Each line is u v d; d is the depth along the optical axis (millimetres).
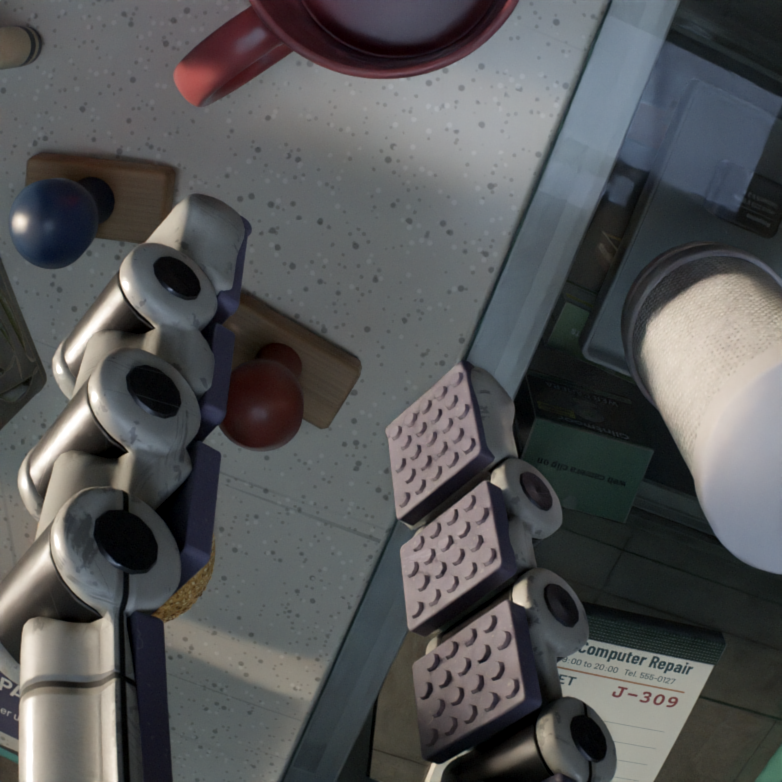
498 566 157
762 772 456
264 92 365
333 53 294
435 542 172
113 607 102
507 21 350
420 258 383
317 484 418
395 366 399
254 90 365
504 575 158
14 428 419
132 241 371
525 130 364
